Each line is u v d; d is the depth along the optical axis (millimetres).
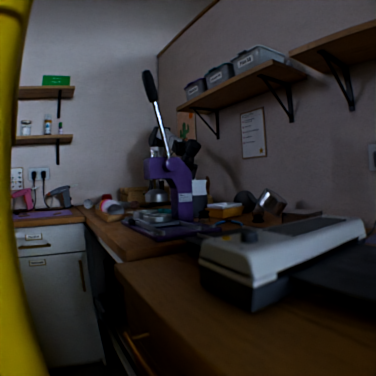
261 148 1097
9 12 140
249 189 1190
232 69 1036
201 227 665
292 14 834
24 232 997
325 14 704
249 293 281
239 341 230
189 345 232
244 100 1167
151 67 1993
